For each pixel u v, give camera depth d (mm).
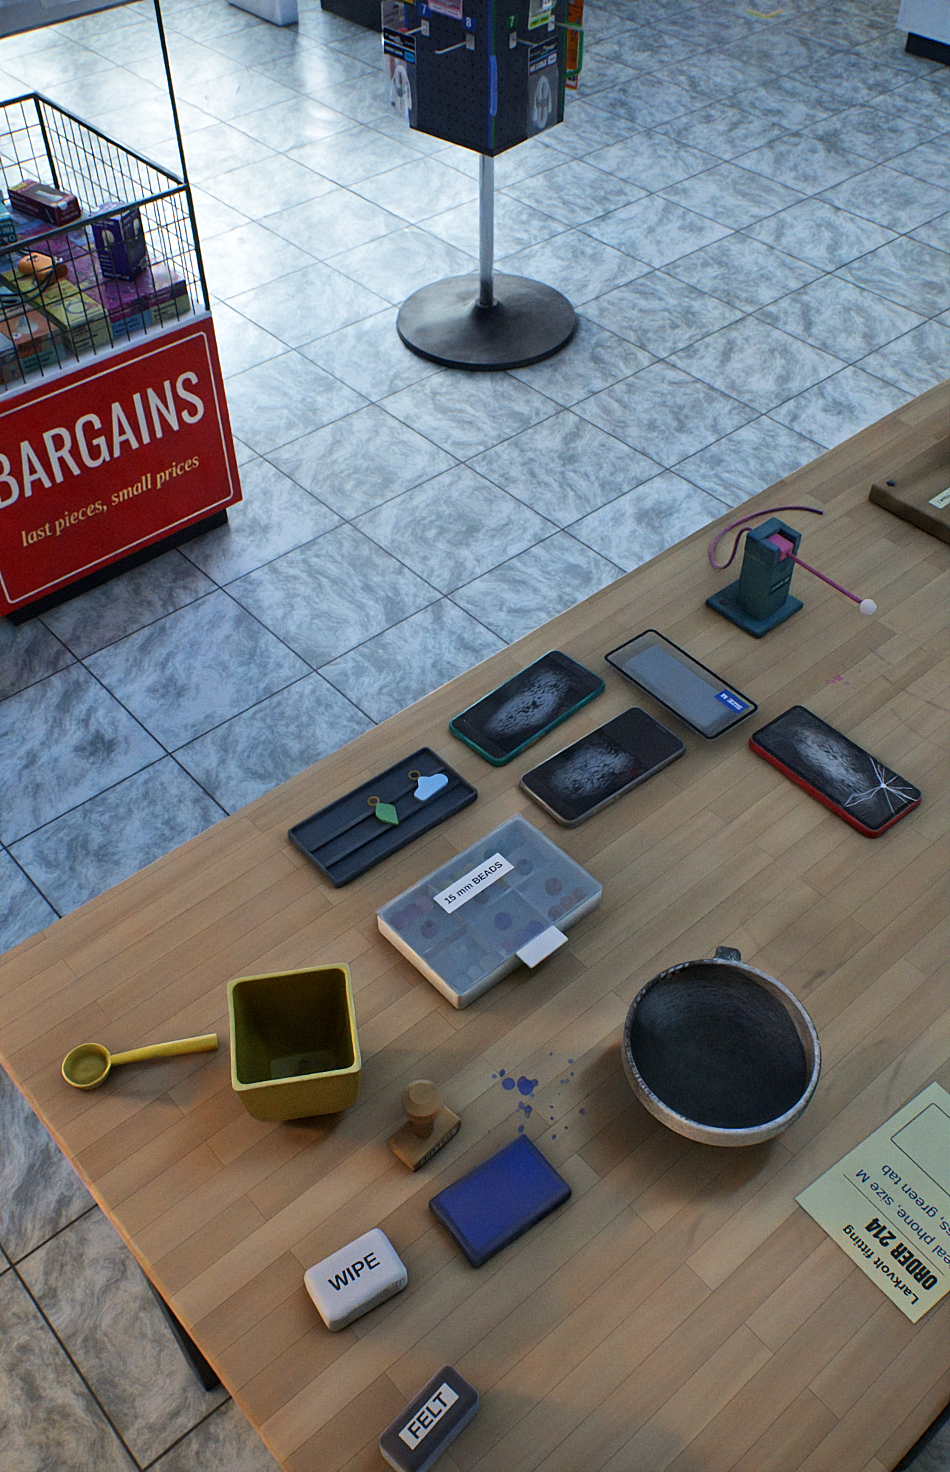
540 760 1178
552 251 3696
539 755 1183
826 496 1441
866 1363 826
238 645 2595
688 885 1082
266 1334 841
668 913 1063
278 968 1031
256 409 3167
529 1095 954
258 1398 815
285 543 2813
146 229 3815
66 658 2574
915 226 3774
